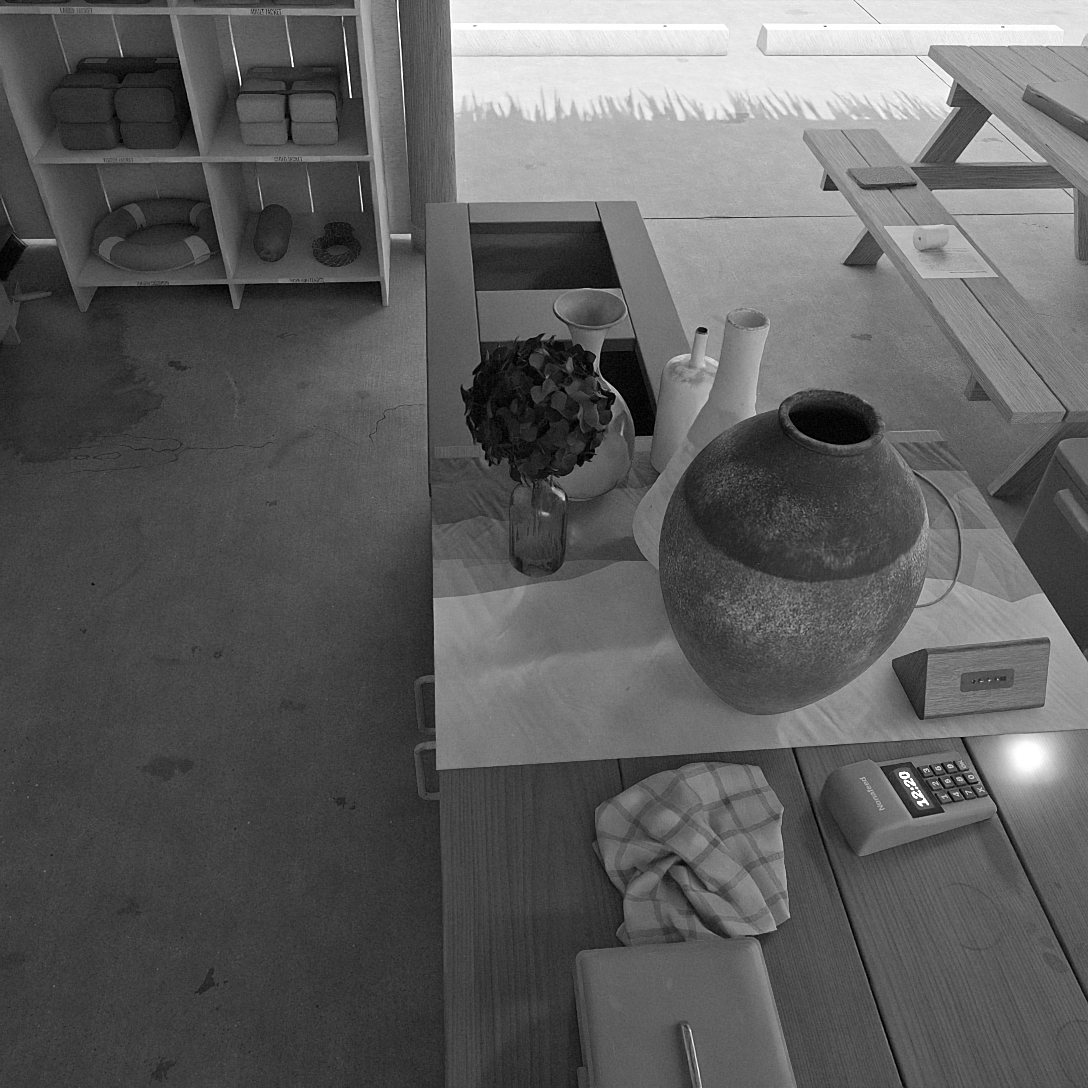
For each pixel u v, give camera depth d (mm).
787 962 908
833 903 952
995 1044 862
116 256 3314
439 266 2005
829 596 852
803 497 842
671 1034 781
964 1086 836
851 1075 840
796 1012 876
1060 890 969
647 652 1173
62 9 2728
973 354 2550
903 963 912
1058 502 2292
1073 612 2301
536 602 1226
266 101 3027
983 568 1296
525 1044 850
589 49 5483
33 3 2735
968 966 912
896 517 856
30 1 2718
